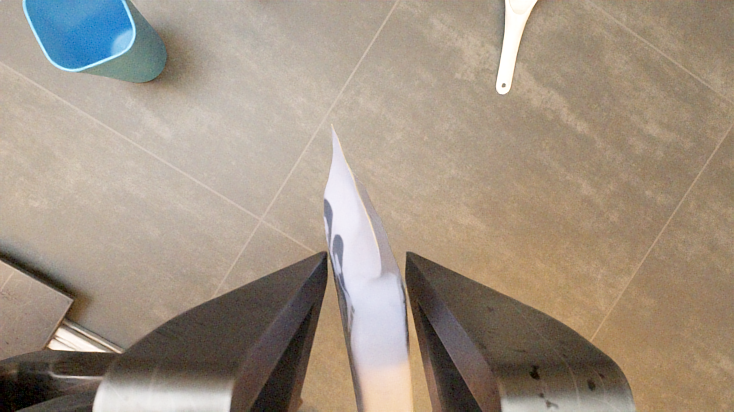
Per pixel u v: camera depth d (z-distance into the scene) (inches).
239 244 17.54
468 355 3.28
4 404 4.89
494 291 4.15
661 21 18.19
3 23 16.40
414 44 17.52
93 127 16.86
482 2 17.61
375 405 5.24
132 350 2.94
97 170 16.97
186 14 16.83
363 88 17.49
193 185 17.26
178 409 2.67
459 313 3.66
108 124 16.89
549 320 3.49
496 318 3.55
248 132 17.28
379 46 17.43
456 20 17.58
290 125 17.38
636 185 18.57
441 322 4.01
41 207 16.91
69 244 17.07
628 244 18.72
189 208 17.31
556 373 2.78
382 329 4.57
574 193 18.40
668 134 18.52
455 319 3.57
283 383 4.33
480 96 17.85
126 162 17.03
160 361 2.83
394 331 4.62
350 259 4.40
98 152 16.93
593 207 18.50
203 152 17.21
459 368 3.52
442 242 18.13
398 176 17.82
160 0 16.73
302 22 17.16
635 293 18.88
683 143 18.60
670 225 18.79
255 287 4.21
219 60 17.03
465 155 17.96
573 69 18.05
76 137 16.84
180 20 16.83
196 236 17.40
